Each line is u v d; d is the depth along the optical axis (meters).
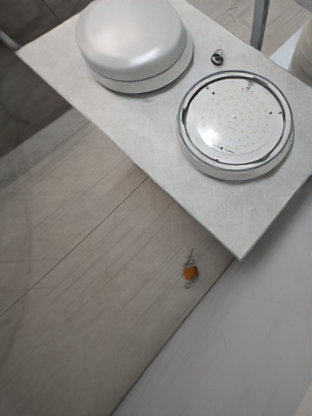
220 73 0.605
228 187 0.564
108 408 1.056
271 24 1.788
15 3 1.759
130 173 1.387
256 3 0.630
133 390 0.915
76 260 1.231
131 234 1.280
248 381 0.236
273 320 0.284
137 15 0.596
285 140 0.550
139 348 1.121
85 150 1.424
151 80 0.597
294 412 0.162
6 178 1.357
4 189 1.337
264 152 0.547
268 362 0.228
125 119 0.613
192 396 0.338
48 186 1.348
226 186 0.565
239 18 1.798
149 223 1.301
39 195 1.331
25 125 1.463
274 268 0.445
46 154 1.408
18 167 1.379
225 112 0.574
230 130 0.559
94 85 0.642
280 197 0.560
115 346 1.121
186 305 1.181
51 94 1.538
